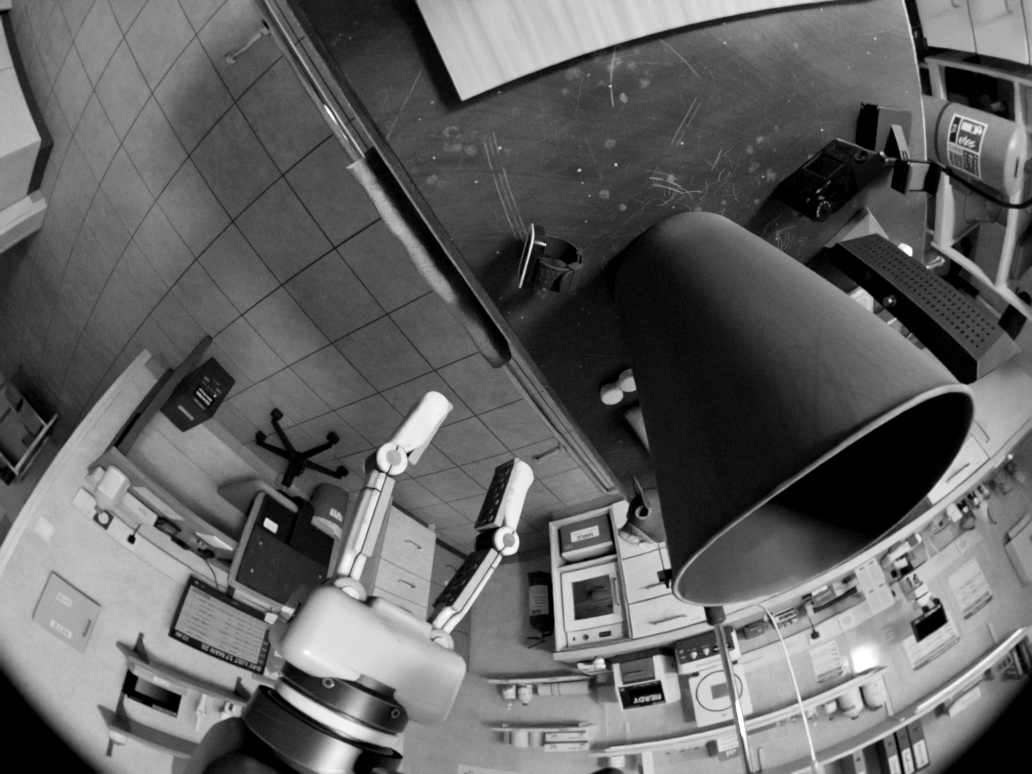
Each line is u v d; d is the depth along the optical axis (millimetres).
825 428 104
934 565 886
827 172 301
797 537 239
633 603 1386
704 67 293
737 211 363
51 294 1289
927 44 674
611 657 1318
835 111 301
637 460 573
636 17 261
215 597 1050
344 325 1367
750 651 1203
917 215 355
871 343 124
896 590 946
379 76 297
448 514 2097
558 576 1693
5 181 658
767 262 220
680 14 257
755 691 1002
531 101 313
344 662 64
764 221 368
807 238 377
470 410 1595
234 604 1110
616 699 1278
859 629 945
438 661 78
